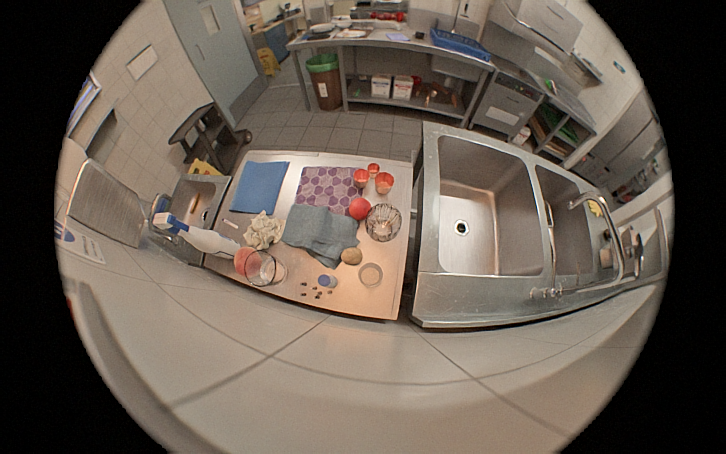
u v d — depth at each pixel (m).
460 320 0.342
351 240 0.469
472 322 0.321
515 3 0.400
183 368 0.051
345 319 0.409
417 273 0.468
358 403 0.085
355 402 0.086
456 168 0.809
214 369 0.070
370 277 0.442
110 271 0.067
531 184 0.569
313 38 1.220
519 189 0.652
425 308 0.428
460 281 0.450
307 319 0.327
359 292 0.430
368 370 0.147
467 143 0.651
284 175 0.555
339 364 0.152
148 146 0.813
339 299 0.424
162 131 0.925
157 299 0.110
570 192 0.630
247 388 0.068
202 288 0.259
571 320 0.229
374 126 1.832
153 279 0.151
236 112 1.867
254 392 0.067
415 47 1.065
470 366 0.148
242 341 0.137
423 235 0.501
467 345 0.236
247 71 1.735
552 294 0.323
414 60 1.689
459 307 0.423
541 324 0.289
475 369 0.137
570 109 0.905
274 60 2.284
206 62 1.050
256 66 1.843
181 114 1.083
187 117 1.175
